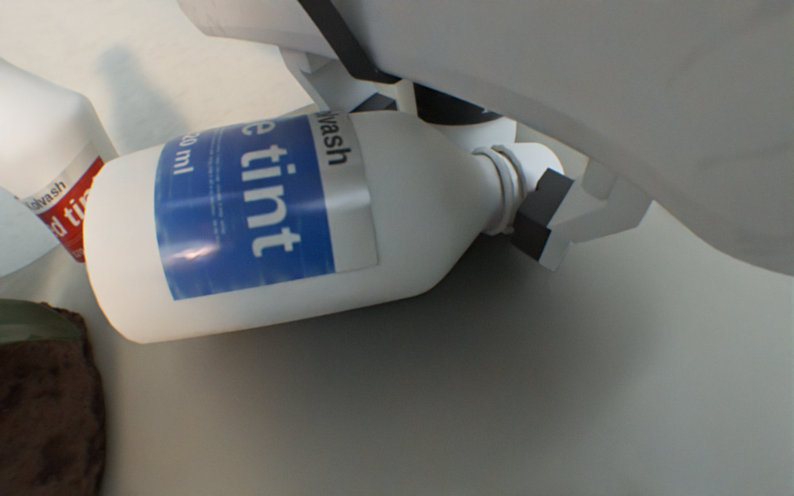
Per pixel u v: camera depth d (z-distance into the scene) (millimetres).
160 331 67
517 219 78
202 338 106
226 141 66
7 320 67
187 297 61
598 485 53
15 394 67
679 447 53
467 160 83
